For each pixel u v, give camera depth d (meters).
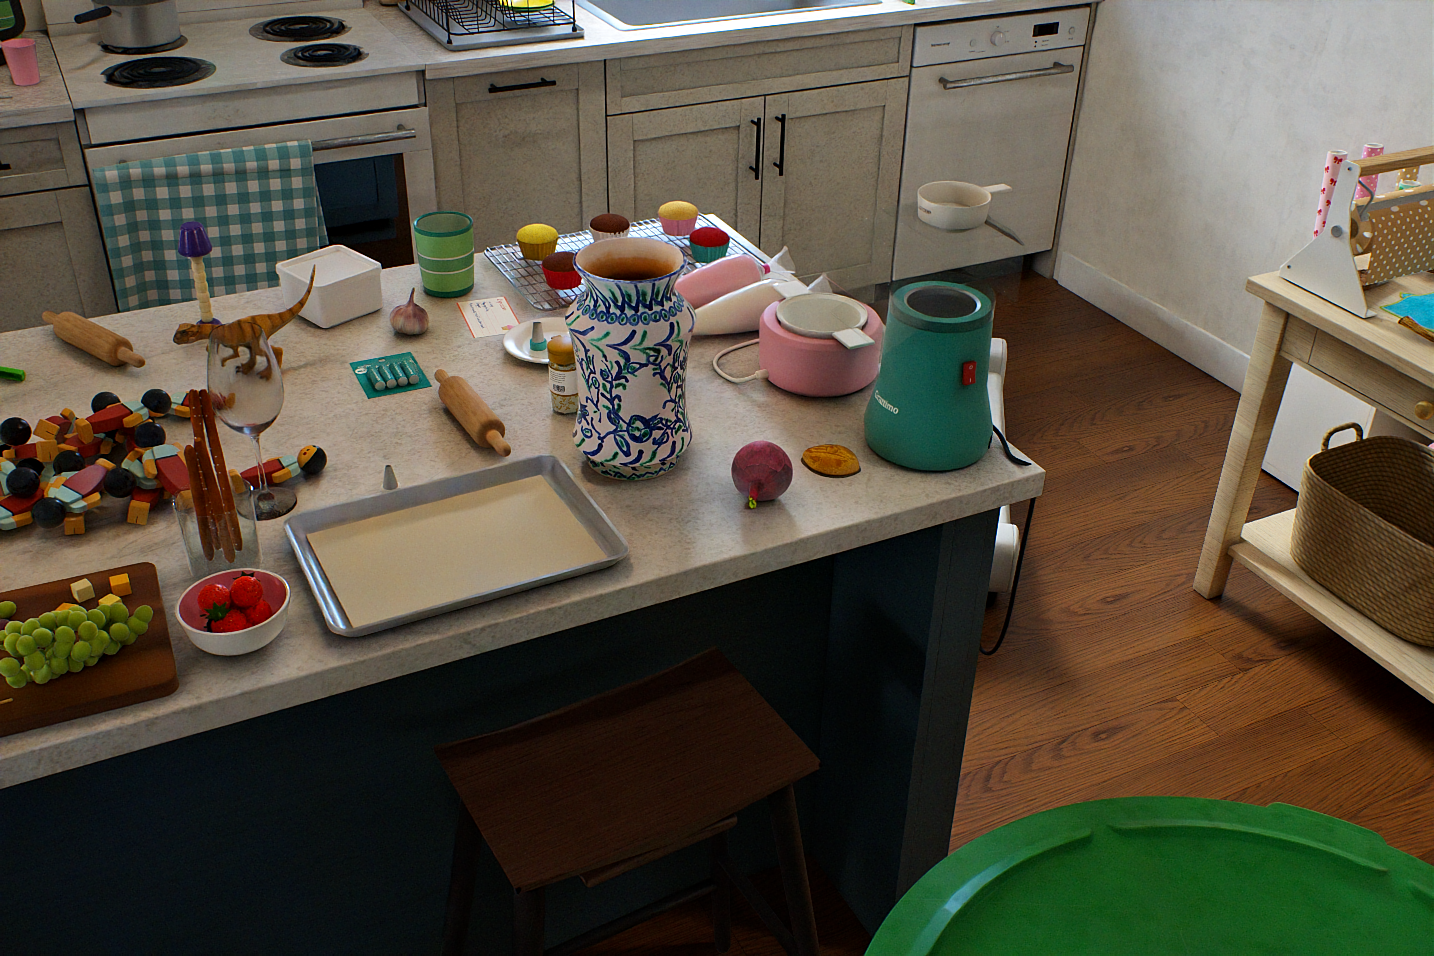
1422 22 3.134
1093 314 4.281
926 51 3.853
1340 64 3.352
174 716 1.361
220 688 1.385
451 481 1.682
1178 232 3.960
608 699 1.777
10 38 3.168
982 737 2.676
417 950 2.099
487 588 1.524
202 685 1.388
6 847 1.690
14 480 1.599
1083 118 4.210
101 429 1.697
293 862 1.905
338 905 1.982
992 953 1.201
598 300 1.615
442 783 1.957
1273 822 1.337
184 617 1.422
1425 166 3.208
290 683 1.403
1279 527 3.036
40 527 1.616
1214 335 3.923
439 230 2.177
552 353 1.812
